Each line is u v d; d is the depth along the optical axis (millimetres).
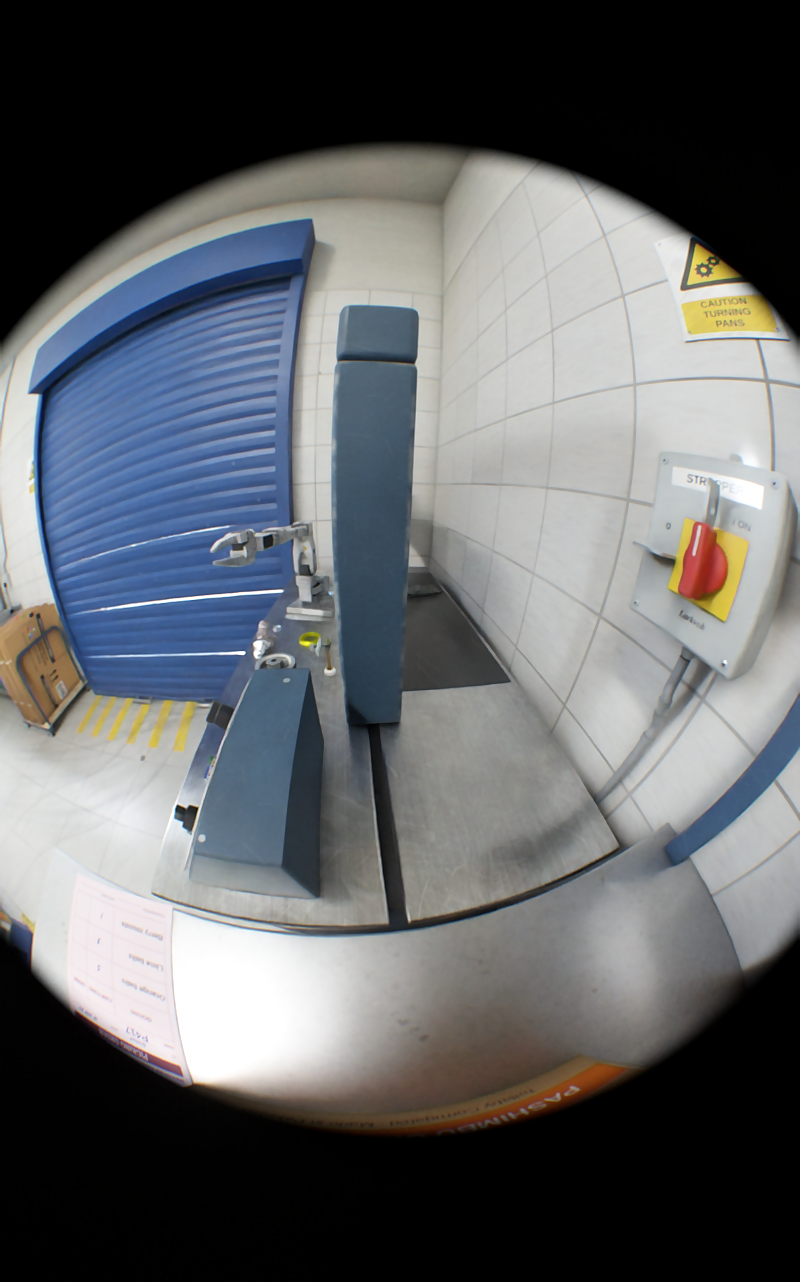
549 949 115
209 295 423
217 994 61
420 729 445
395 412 236
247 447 931
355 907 205
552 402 358
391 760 389
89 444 631
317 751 345
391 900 223
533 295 249
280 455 946
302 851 196
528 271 209
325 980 101
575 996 65
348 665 383
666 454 137
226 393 772
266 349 707
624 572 300
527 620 562
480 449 686
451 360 755
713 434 114
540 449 433
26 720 755
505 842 274
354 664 383
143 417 696
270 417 884
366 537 302
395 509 291
